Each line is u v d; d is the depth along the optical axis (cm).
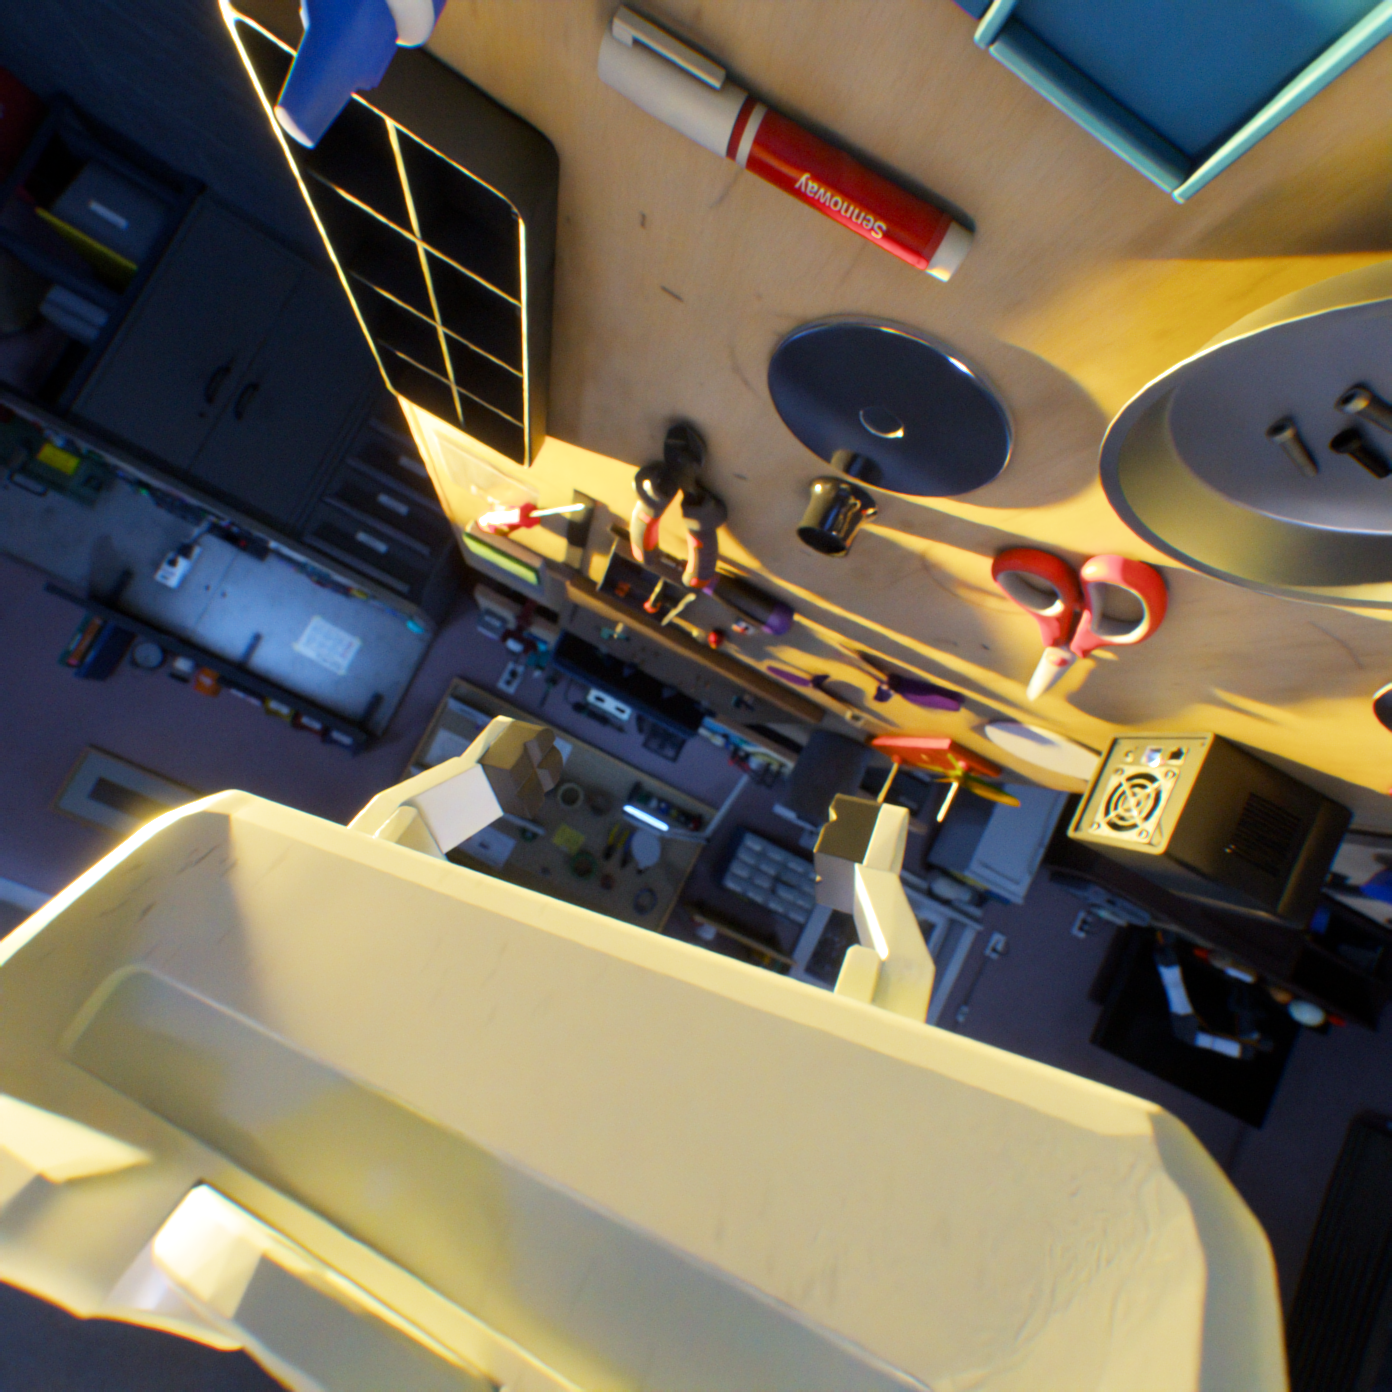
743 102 19.3
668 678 114.6
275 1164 10.5
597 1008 11.1
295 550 231.9
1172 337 20.4
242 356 230.9
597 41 20.4
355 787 285.8
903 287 23.1
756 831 317.6
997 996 340.6
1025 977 343.4
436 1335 8.5
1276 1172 348.1
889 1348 7.9
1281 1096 359.3
